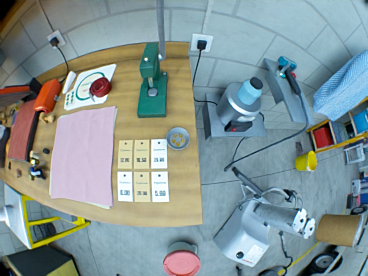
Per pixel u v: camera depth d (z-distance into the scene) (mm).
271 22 286
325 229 936
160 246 965
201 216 318
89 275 624
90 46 332
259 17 280
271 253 1010
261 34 356
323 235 913
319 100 474
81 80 397
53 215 795
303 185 1343
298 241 1067
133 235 963
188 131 387
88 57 366
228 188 1227
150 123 380
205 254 983
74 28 217
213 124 720
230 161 1315
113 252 850
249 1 224
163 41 226
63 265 415
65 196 261
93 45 334
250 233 815
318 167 1480
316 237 1046
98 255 790
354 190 1349
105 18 244
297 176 1371
